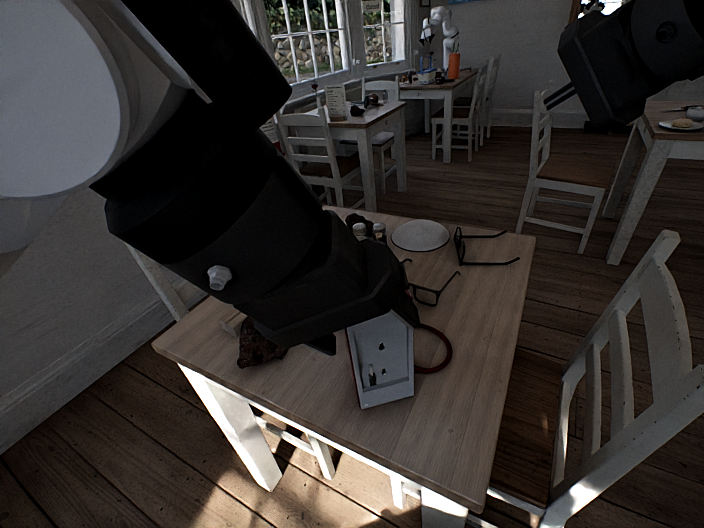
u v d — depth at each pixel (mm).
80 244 1446
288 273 176
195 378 763
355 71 3788
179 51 132
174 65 148
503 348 616
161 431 1350
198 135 142
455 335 653
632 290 677
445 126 3313
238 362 600
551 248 2117
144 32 139
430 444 488
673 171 2857
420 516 1033
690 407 394
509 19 3874
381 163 2865
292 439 1111
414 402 546
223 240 151
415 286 717
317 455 1049
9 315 1287
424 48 4270
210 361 658
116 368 1648
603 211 2368
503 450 745
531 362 924
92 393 1540
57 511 1139
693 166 2900
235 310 727
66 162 98
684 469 1062
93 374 1578
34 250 1315
